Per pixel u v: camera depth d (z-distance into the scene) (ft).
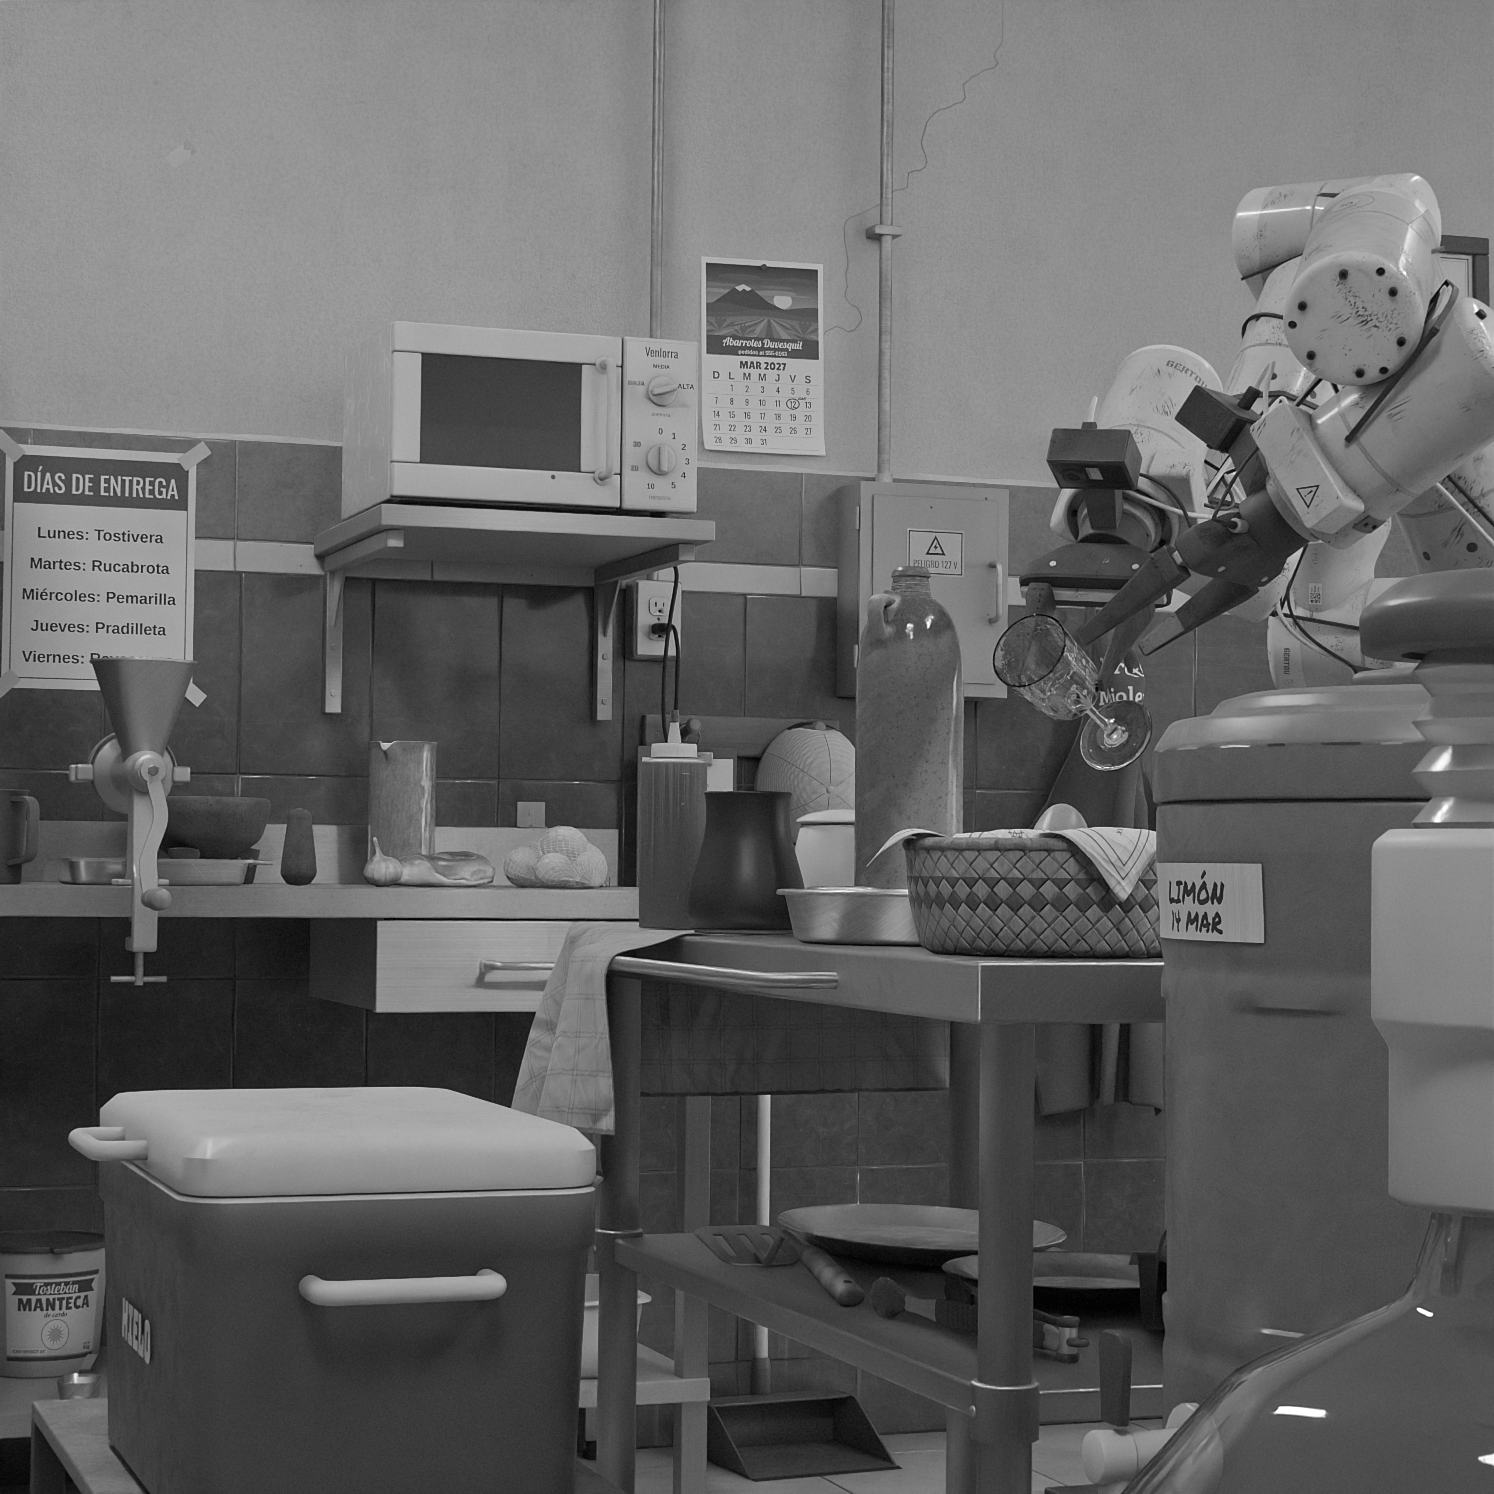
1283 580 8.621
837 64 16.105
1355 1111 5.111
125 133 14.810
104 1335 14.552
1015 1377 6.227
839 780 15.479
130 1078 14.636
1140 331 16.664
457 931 13.332
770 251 15.938
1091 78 16.615
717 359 15.811
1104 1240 16.372
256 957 14.866
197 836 13.992
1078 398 16.521
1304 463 7.239
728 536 15.777
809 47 16.054
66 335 14.679
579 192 15.591
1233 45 16.924
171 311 14.856
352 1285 6.438
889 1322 7.199
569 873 13.778
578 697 15.470
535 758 15.382
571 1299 6.760
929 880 6.495
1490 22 17.504
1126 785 16.011
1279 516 7.412
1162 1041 16.354
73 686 14.601
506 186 15.459
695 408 14.214
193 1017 14.749
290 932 14.926
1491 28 17.505
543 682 15.410
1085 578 8.069
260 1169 6.500
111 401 14.742
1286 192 9.359
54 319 14.663
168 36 14.898
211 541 14.859
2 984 14.447
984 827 16.216
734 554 15.785
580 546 14.443
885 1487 14.550
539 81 15.538
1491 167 17.473
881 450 15.976
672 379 14.180
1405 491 7.265
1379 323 7.076
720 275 15.836
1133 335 16.649
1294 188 9.358
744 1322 15.658
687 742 15.598
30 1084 14.475
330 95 15.164
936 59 16.302
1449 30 17.408
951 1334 7.025
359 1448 6.579
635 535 14.014
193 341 14.888
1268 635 9.599
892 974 6.566
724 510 15.775
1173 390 8.421
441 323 15.318
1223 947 5.317
